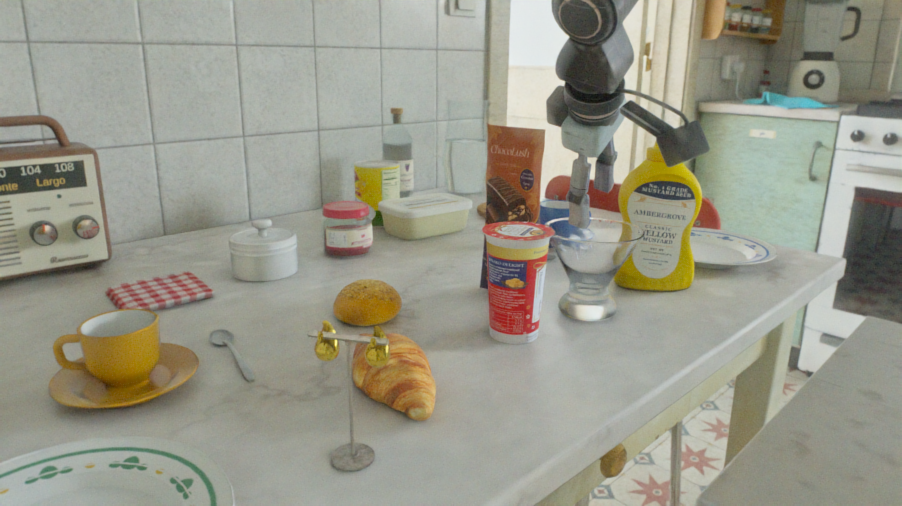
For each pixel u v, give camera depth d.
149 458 0.411
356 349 0.561
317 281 0.791
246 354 0.593
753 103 2.127
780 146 2.048
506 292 0.605
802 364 2.100
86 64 0.890
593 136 0.481
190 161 1.024
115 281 0.782
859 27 2.182
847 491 0.370
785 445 0.416
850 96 2.363
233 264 0.793
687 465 1.674
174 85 0.981
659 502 1.531
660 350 0.611
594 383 0.547
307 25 1.117
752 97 2.546
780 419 0.447
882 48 2.277
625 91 0.451
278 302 0.721
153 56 0.950
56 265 0.788
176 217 1.027
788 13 2.481
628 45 0.448
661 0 2.114
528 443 0.460
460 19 1.364
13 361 0.572
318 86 1.159
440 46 1.341
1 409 0.493
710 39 2.187
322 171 1.204
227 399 0.514
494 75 1.457
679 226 0.744
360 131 1.245
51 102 0.869
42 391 0.521
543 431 0.475
